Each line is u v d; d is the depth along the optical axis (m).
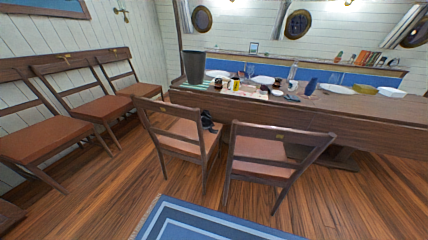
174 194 1.122
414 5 1.478
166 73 2.762
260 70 2.007
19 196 1.043
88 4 1.347
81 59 1.333
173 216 0.986
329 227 0.990
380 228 1.003
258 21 1.964
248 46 2.184
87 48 1.403
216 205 1.070
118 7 1.628
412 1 1.510
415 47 1.727
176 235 0.897
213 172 1.317
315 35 1.901
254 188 1.205
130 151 1.476
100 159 1.367
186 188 1.170
